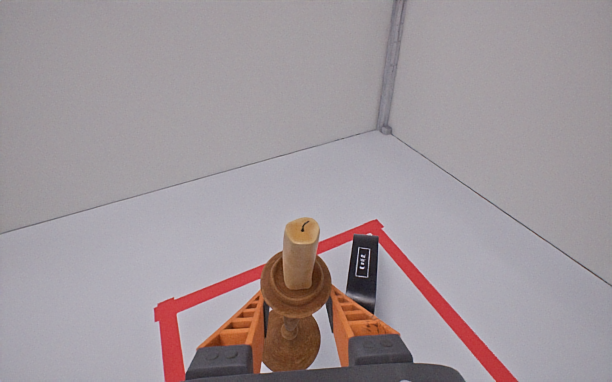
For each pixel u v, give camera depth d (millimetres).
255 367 119
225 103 561
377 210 538
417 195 566
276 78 577
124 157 537
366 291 337
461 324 373
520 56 427
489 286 413
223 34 494
